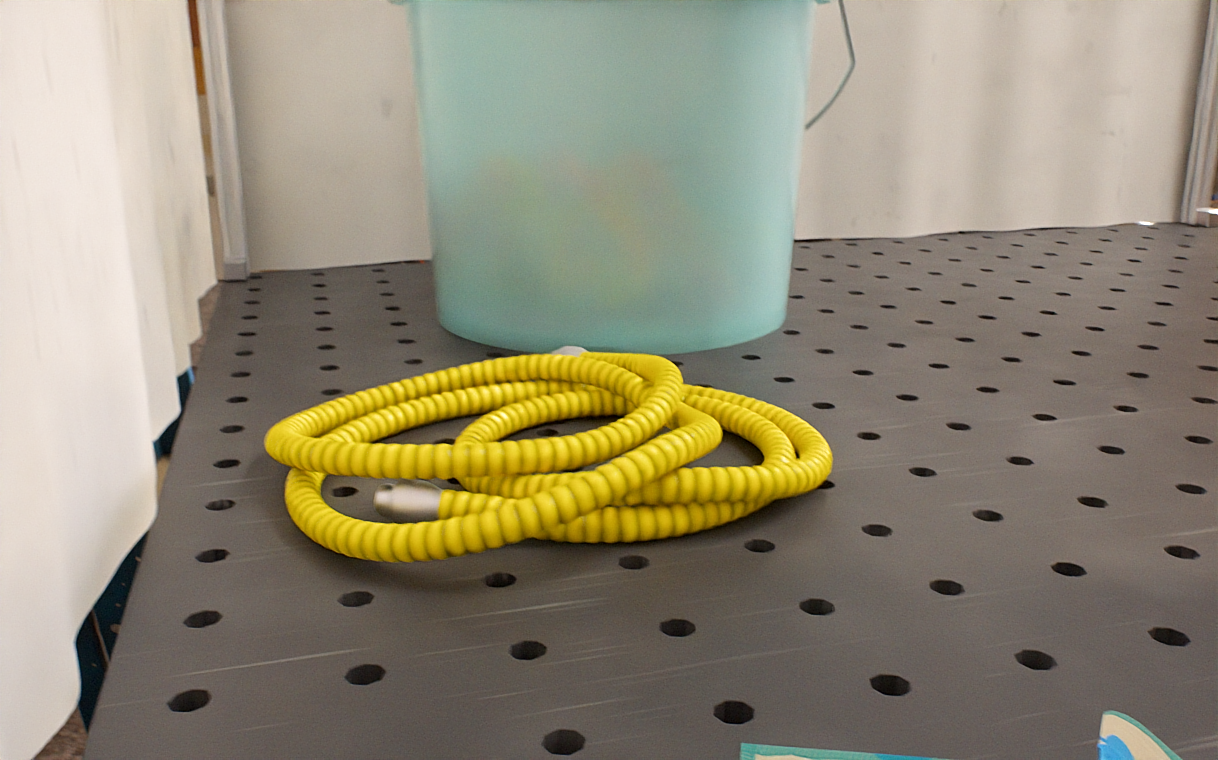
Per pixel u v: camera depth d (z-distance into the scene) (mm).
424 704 327
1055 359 689
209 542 436
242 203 943
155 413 553
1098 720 319
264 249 972
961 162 1154
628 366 587
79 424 381
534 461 446
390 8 956
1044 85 1147
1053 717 320
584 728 316
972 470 508
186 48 860
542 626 371
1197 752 304
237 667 347
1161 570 410
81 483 380
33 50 356
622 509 431
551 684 337
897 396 618
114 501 415
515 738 311
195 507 469
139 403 447
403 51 969
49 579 312
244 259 932
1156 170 1215
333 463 448
